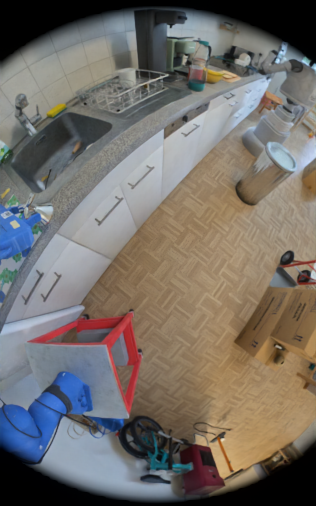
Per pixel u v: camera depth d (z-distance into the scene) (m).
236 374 1.071
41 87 0.313
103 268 1.077
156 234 1.288
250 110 1.434
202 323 1.166
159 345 1.137
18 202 0.374
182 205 1.332
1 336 0.346
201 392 1.047
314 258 1.249
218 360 1.104
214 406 1.008
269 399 0.981
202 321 1.168
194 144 0.904
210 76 0.448
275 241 1.280
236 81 0.544
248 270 1.235
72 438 0.558
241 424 0.930
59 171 0.602
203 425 0.958
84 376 0.452
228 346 1.125
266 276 1.224
